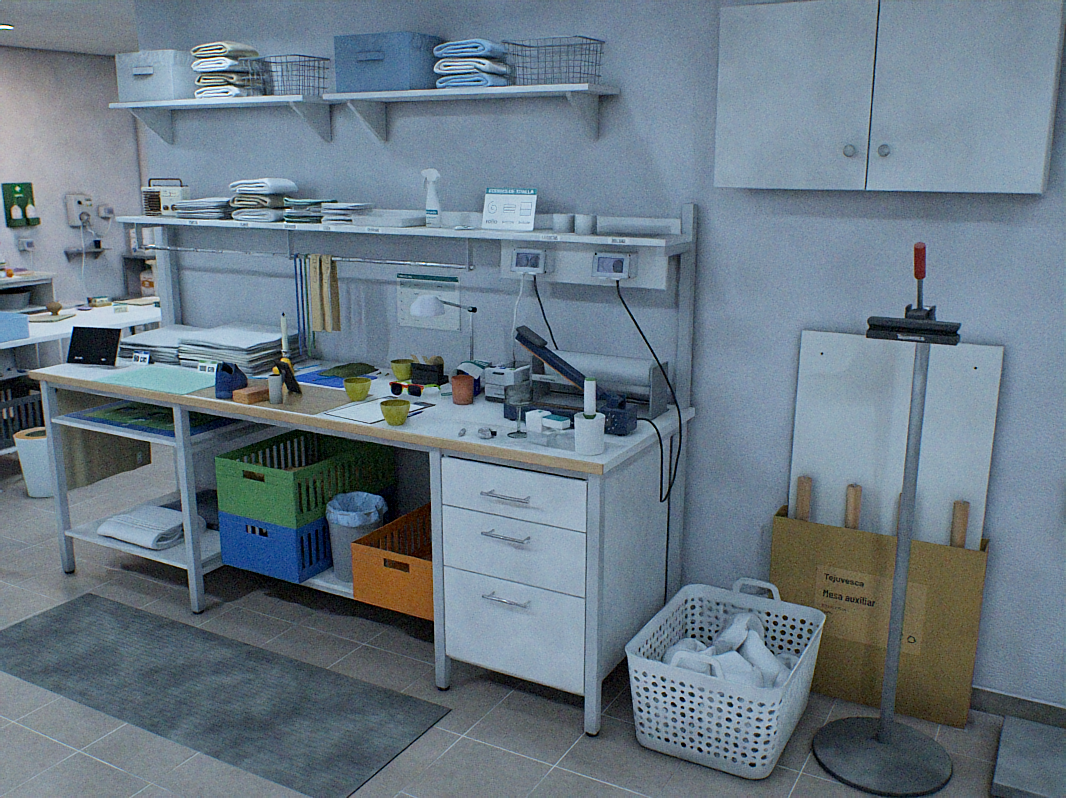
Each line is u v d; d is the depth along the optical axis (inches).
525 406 127.82
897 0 104.25
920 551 120.34
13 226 305.45
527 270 133.01
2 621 150.78
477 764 115.57
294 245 166.61
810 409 127.70
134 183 342.77
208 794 109.92
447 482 123.78
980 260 115.61
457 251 150.93
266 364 158.61
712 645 125.32
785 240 126.29
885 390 122.70
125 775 113.24
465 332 153.30
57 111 314.11
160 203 168.94
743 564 138.50
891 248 120.20
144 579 166.04
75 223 320.88
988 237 114.69
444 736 121.18
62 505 165.21
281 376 137.71
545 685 132.92
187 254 179.53
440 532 125.91
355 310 163.07
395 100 148.08
